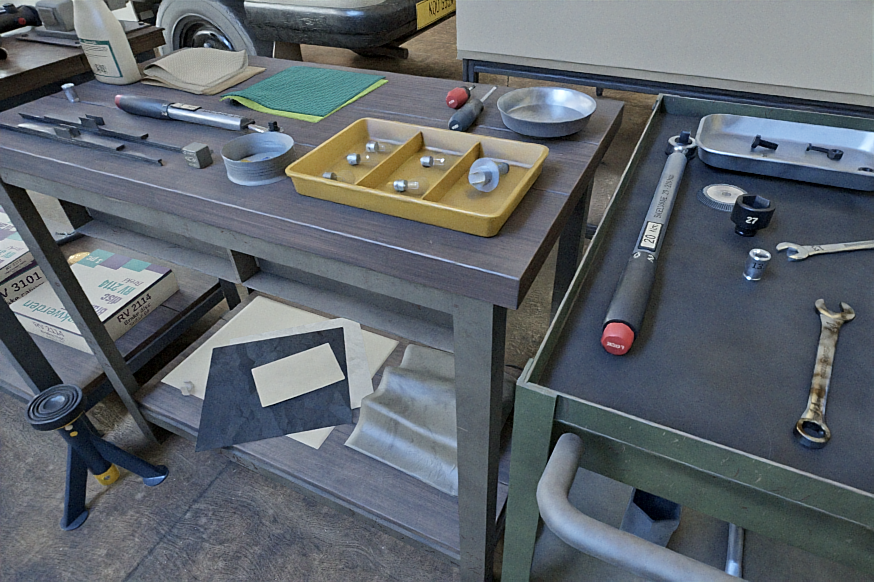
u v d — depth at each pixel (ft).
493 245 2.014
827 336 1.602
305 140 2.819
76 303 3.932
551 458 1.352
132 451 4.726
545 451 1.516
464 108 2.843
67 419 3.811
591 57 4.816
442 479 3.788
